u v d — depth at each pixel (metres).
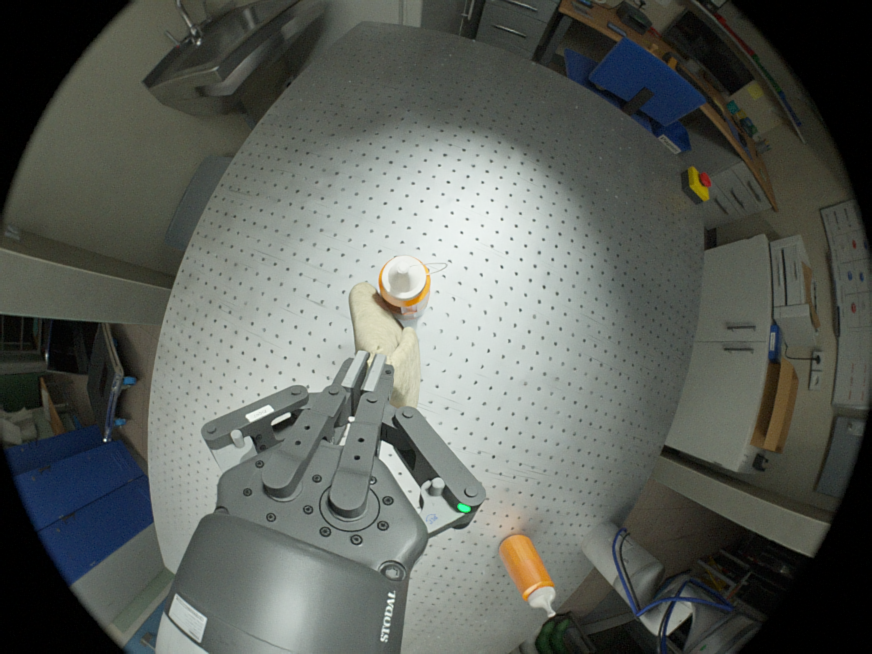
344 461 0.099
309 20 0.390
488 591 0.425
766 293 0.565
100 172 0.268
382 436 0.138
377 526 0.083
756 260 0.629
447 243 0.435
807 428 0.296
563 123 0.461
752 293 0.653
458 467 0.110
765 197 0.641
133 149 0.355
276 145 0.419
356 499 0.083
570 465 0.442
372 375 0.156
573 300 0.448
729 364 0.734
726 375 0.737
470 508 0.095
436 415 0.428
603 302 0.453
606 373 0.450
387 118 0.435
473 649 0.416
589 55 1.066
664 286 0.467
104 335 0.831
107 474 0.634
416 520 0.088
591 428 0.446
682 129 1.027
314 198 0.422
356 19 0.513
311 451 0.101
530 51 0.899
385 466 0.108
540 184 0.451
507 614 0.426
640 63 0.451
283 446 0.098
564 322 0.446
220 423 0.103
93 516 0.333
